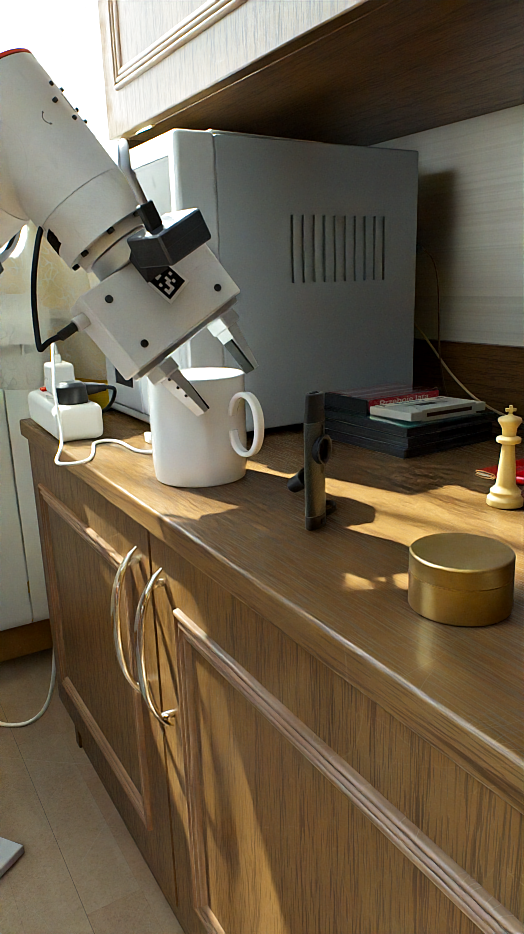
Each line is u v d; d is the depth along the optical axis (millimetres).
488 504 530
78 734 1056
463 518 505
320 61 602
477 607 347
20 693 1210
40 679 1252
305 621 368
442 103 765
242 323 740
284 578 414
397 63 615
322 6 510
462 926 309
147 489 599
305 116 808
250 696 455
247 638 451
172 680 590
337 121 839
